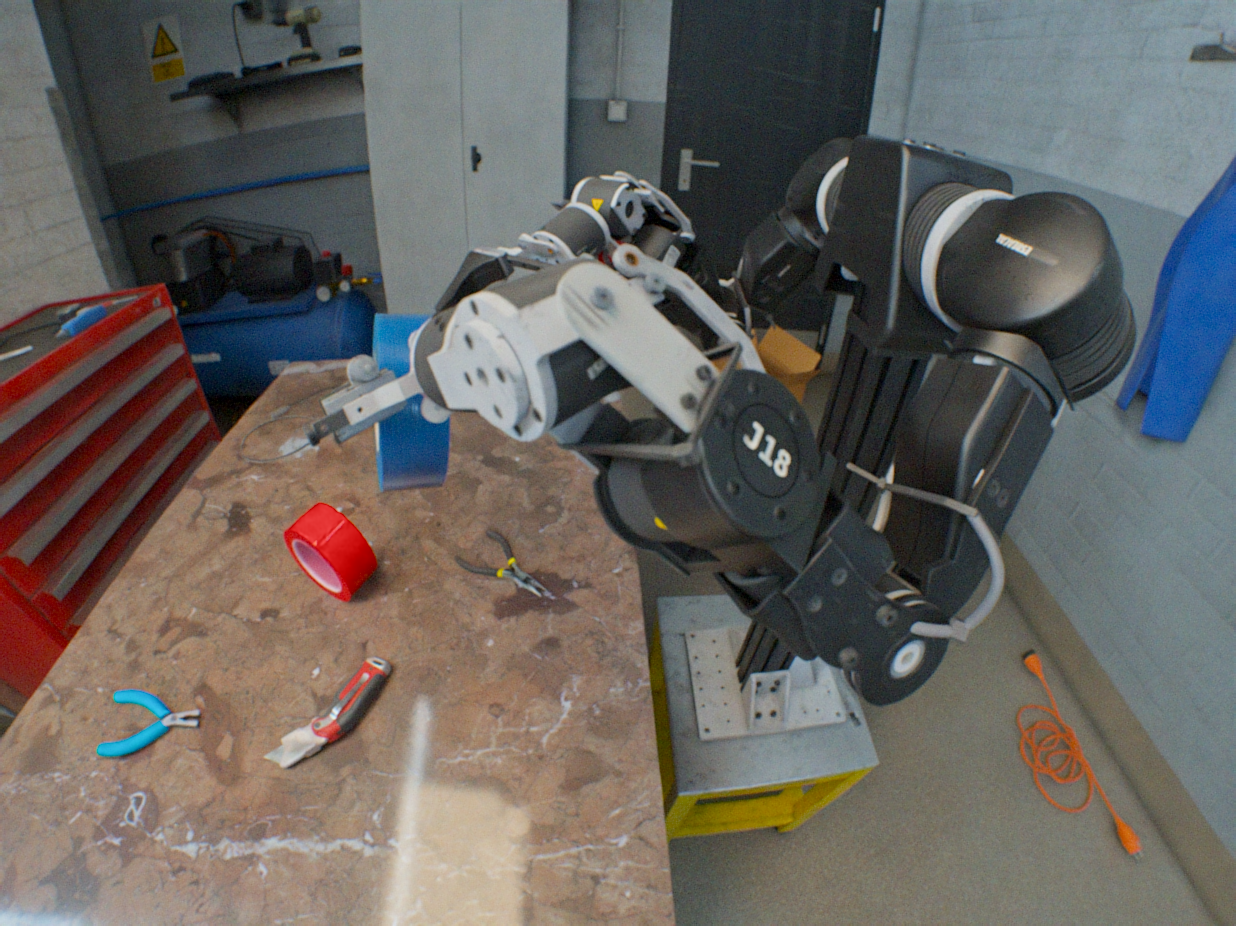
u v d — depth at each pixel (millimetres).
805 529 190
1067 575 1199
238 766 356
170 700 391
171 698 393
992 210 243
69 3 1149
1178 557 835
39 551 526
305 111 1668
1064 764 926
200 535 592
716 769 638
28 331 686
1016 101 1239
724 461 171
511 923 291
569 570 614
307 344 1765
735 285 624
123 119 1487
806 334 2523
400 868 315
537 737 436
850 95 1826
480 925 286
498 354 160
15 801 260
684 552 237
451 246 1688
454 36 1268
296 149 1756
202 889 260
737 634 777
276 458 744
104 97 1408
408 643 508
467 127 1452
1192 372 753
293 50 1374
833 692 729
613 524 227
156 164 1642
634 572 617
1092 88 947
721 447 172
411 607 548
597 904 309
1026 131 1231
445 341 210
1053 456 1287
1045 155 1178
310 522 497
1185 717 747
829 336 2536
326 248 2041
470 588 580
